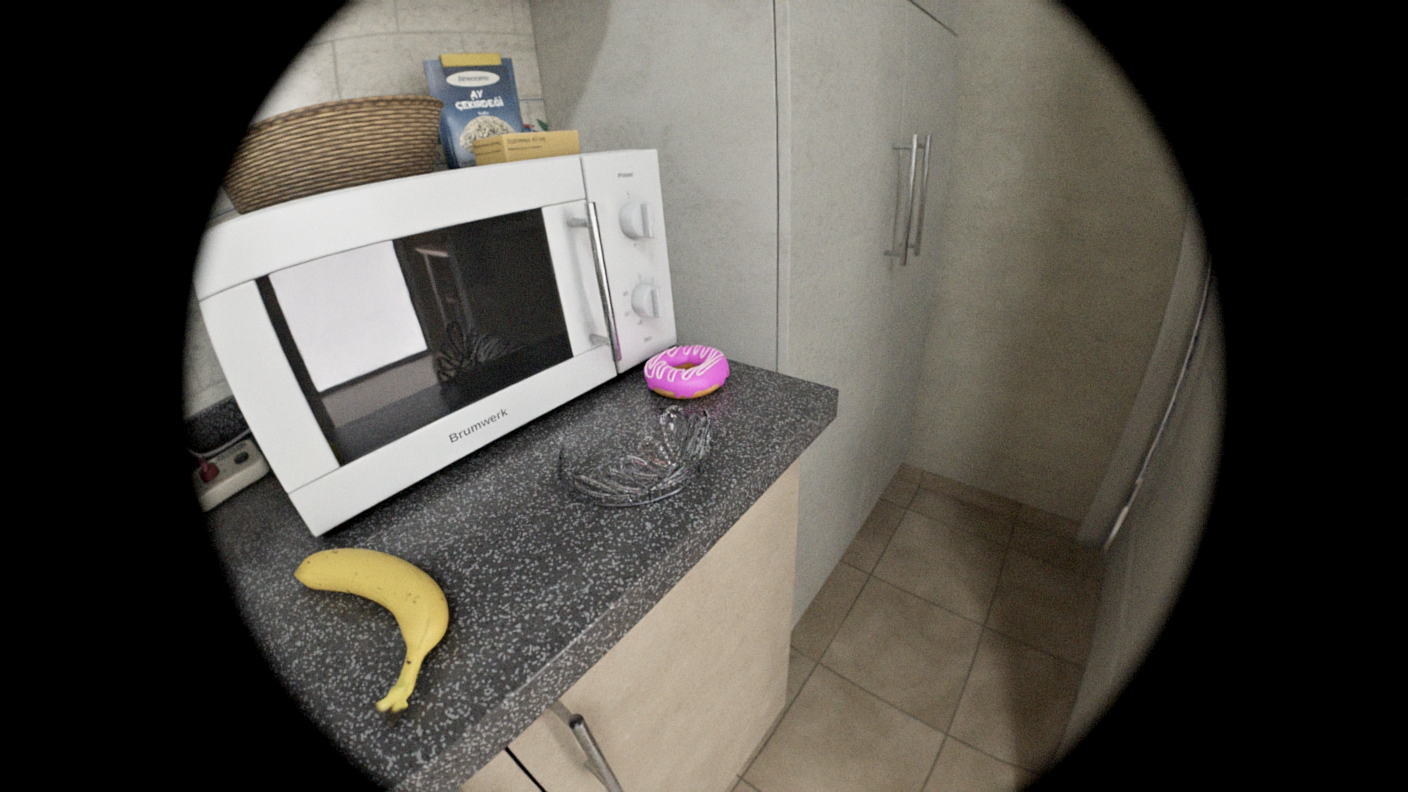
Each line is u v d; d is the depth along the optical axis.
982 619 1.146
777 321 0.659
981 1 0.944
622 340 0.558
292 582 0.312
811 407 0.496
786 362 0.675
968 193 1.167
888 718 0.956
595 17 0.627
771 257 0.616
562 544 0.346
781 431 0.460
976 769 0.822
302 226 0.285
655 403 0.527
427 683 0.247
